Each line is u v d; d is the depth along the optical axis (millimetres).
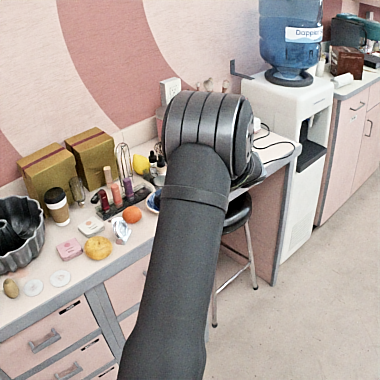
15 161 1073
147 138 1399
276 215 1579
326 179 1832
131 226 1024
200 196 394
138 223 1033
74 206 1107
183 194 398
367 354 1421
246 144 417
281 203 1522
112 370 1174
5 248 906
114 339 1097
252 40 1579
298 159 1602
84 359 1040
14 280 865
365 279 1790
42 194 1022
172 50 1312
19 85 974
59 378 957
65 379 961
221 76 1549
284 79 1441
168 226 397
